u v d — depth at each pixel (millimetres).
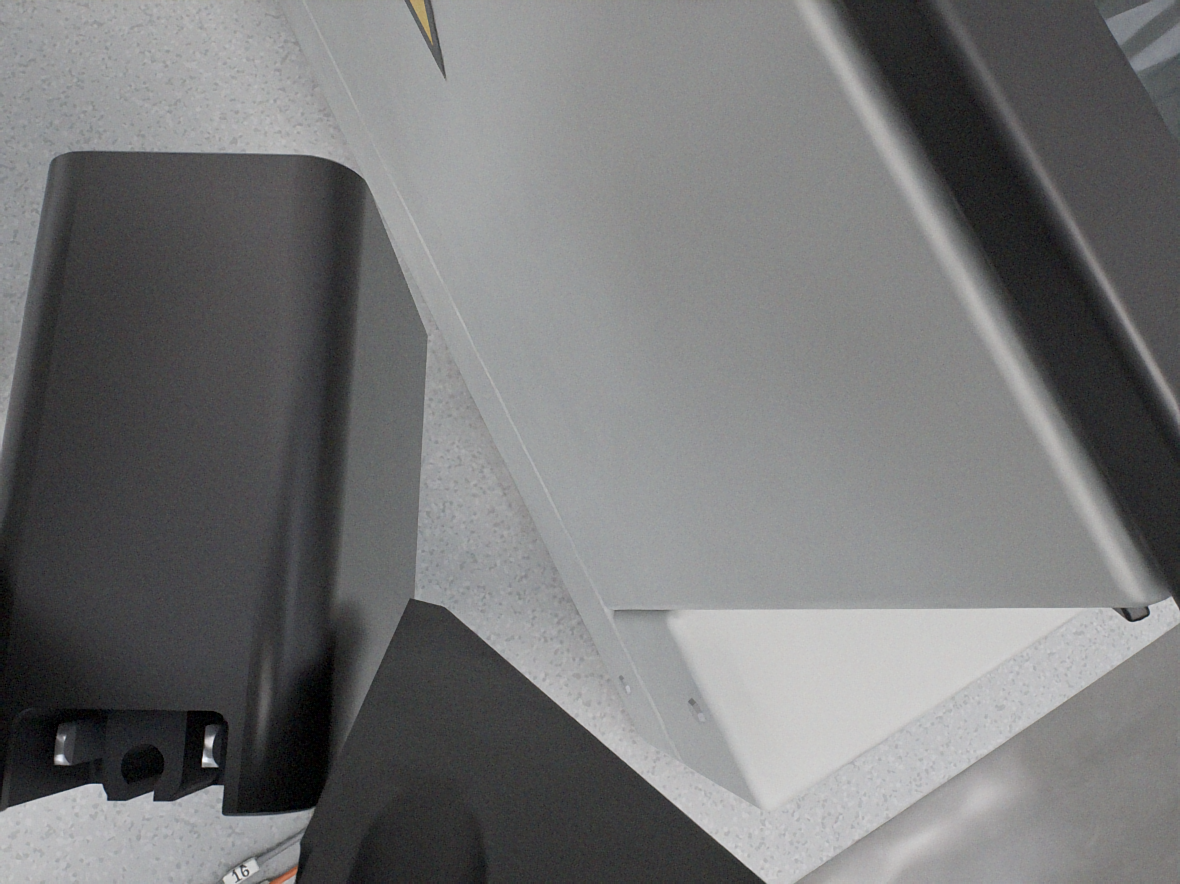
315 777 75
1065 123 71
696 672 236
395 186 327
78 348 80
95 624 74
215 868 323
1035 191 70
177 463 78
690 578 200
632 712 349
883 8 76
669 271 139
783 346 117
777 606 160
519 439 318
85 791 320
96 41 376
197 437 78
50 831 316
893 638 246
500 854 53
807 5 85
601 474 232
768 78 95
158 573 75
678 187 124
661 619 243
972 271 81
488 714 74
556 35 139
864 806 372
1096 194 70
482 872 52
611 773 69
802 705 238
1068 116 71
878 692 243
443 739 67
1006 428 84
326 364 82
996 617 253
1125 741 1356
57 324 80
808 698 239
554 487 296
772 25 90
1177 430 68
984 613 253
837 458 116
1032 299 75
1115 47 73
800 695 238
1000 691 394
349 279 86
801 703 238
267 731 73
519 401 287
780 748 235
